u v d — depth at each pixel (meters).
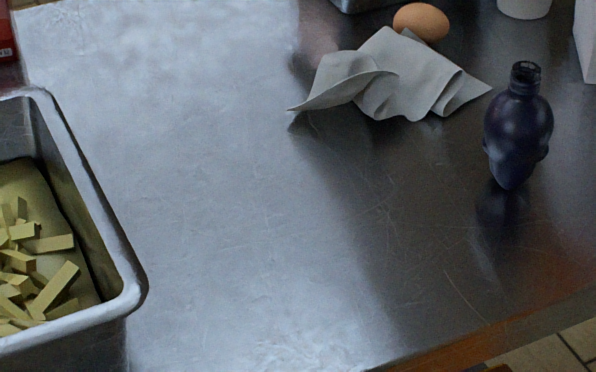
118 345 0.580
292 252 0.728
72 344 0.560
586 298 0.703
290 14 1.007
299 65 0.930
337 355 0.650
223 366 0.643
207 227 0.750
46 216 0.691
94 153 0.824
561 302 0.691
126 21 0.998
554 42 0.964
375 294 0.694
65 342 0.556
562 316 0.703
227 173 0.802
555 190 0.783
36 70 0.927
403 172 0.802
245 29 0.983
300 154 0.821
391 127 0.851
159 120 0.861
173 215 0.761
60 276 0.624
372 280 0.705
